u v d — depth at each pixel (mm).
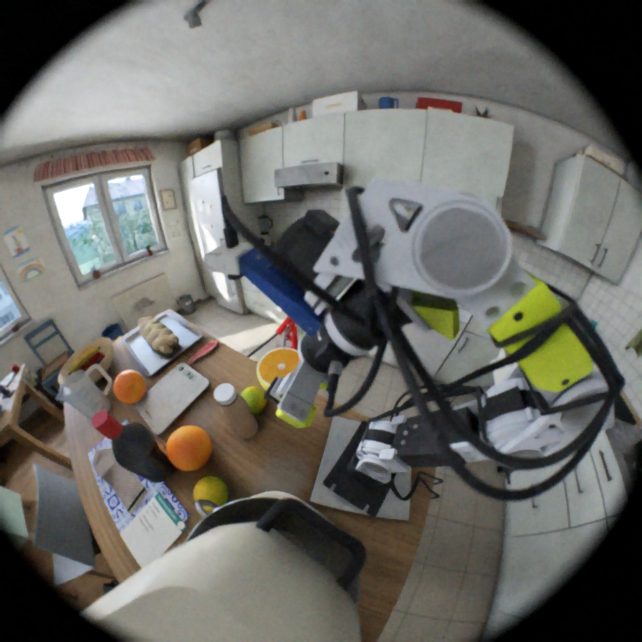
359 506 247
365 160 1030
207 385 485
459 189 820
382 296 105
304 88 866
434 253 67
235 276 154
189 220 2092
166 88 540
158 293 2058
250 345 1967
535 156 478
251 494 279
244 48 388
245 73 620
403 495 257
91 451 257
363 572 153
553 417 52
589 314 540
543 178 524
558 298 765
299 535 190
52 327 972
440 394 61
